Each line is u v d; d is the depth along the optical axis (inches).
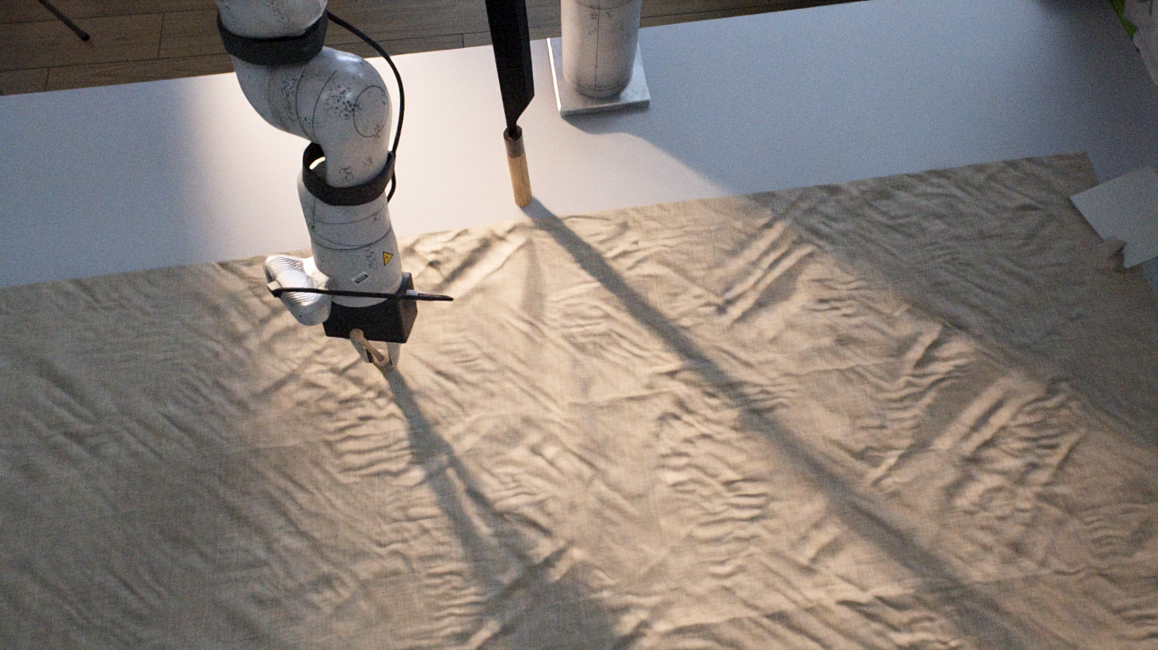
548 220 30.34
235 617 24.60
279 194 30.96
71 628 24.54
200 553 25.39
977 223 30.11
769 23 34.32
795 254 29.64
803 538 25.41
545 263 29.58
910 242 29.80
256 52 17.02
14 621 24.65
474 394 27.48
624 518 25.71
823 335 28.28
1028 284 29.04
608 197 30.79
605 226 30.21
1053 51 33.49
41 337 28.51
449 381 27.69
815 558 25.16
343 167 19.12
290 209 30.68
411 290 24.37
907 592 24.70
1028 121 32.05
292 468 26.48
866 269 29.35
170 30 78.24
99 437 26.99
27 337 28.52
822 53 33.61
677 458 26.50
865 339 28.21
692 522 25.64
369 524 25.71
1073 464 26.33
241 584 25.00
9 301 29.11
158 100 32.86
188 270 29.58
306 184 20.03
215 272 29.53
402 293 23.93
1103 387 27.41
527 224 30.12
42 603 24.85
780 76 33.14
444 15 78.86
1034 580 24.84
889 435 26.77
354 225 20.96
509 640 24.24
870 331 28.33
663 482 26.18
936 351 28.00
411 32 77.99
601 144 31.82
